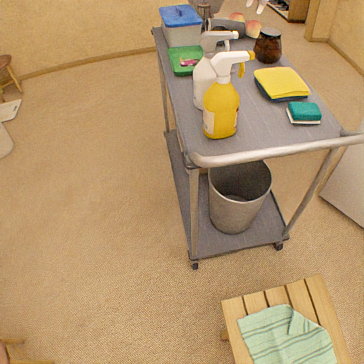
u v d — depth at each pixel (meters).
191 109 0.794
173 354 1.137
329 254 1.376
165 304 1.279
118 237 1.497
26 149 1.938
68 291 1.320
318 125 0.744
